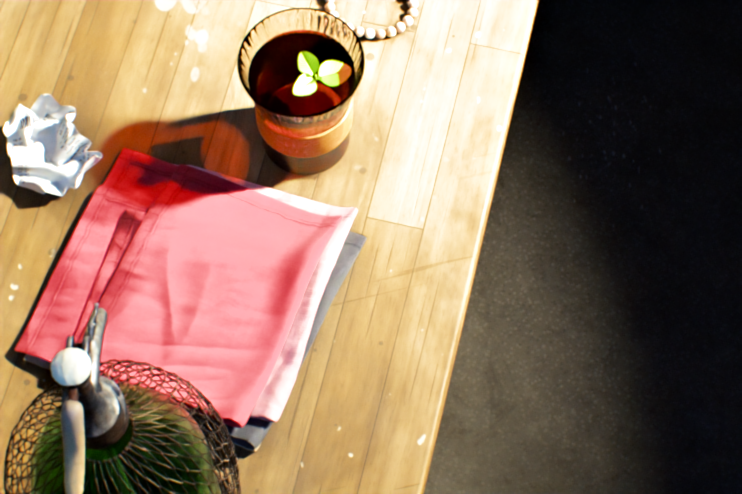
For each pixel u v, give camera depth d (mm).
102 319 862
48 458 889
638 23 2333
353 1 1281
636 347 2128
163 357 1139
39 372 1154
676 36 2324
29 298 1177
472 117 1238
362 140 1230
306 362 1157
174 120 1238
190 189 1204
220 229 1182
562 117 2270
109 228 1190
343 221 1187
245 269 1167
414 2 1272
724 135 2258
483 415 2090
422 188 1214
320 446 1131
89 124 1236
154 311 1154
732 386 2106
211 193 1202
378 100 1245
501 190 2223
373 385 1150
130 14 1277
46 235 1198
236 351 1142
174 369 1135
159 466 888
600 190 2223
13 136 1224
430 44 1265
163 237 1178
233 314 1153
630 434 2079
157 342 1144
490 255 2183
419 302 1176
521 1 1281
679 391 2103
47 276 1185
